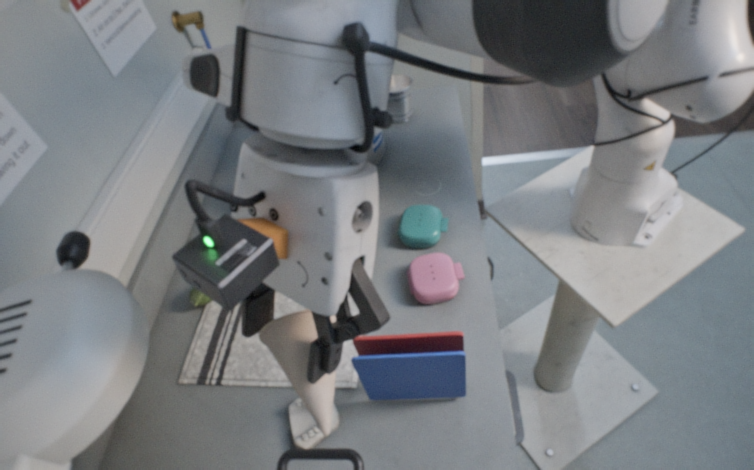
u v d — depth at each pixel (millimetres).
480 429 531
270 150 253
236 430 586
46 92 574
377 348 507
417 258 684
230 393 624
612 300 712
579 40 182
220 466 557
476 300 651
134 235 689
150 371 672
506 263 1709
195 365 660
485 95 2481
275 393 612
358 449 542
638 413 1265
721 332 1370
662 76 526
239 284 233
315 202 251
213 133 994
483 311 637
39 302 329
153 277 742
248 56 217
